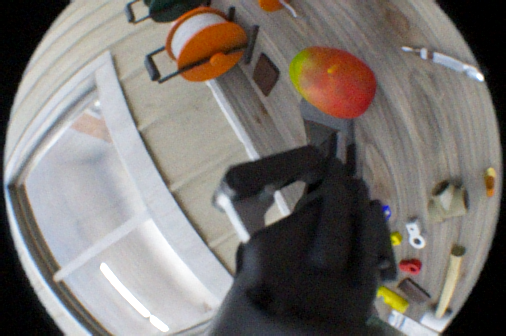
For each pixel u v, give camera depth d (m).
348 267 0.065
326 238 0.059
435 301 0.192
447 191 0.139
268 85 0.448
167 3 0.324
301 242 0.064
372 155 0.296
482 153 0.080
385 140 0.251
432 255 0.212
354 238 0.076
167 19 0.405
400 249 0.311
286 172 0.077
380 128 0.249
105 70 0.434
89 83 0.444
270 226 0.066
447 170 0.152
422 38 0.097
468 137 0.099
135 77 0.496
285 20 0.270
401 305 0.316
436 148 0.161
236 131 0.585
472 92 0.068
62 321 0.270
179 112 0.545
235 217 0.069
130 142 0.480
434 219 0.167
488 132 0.061
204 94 0.554
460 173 0.128
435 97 0.129
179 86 0.543
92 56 0.408
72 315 0.318
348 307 0.055
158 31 0.505
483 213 0.086
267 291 0.052
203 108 0.570
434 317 0.153
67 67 0.374
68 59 0.370
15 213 0.247
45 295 0.262
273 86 0.460
